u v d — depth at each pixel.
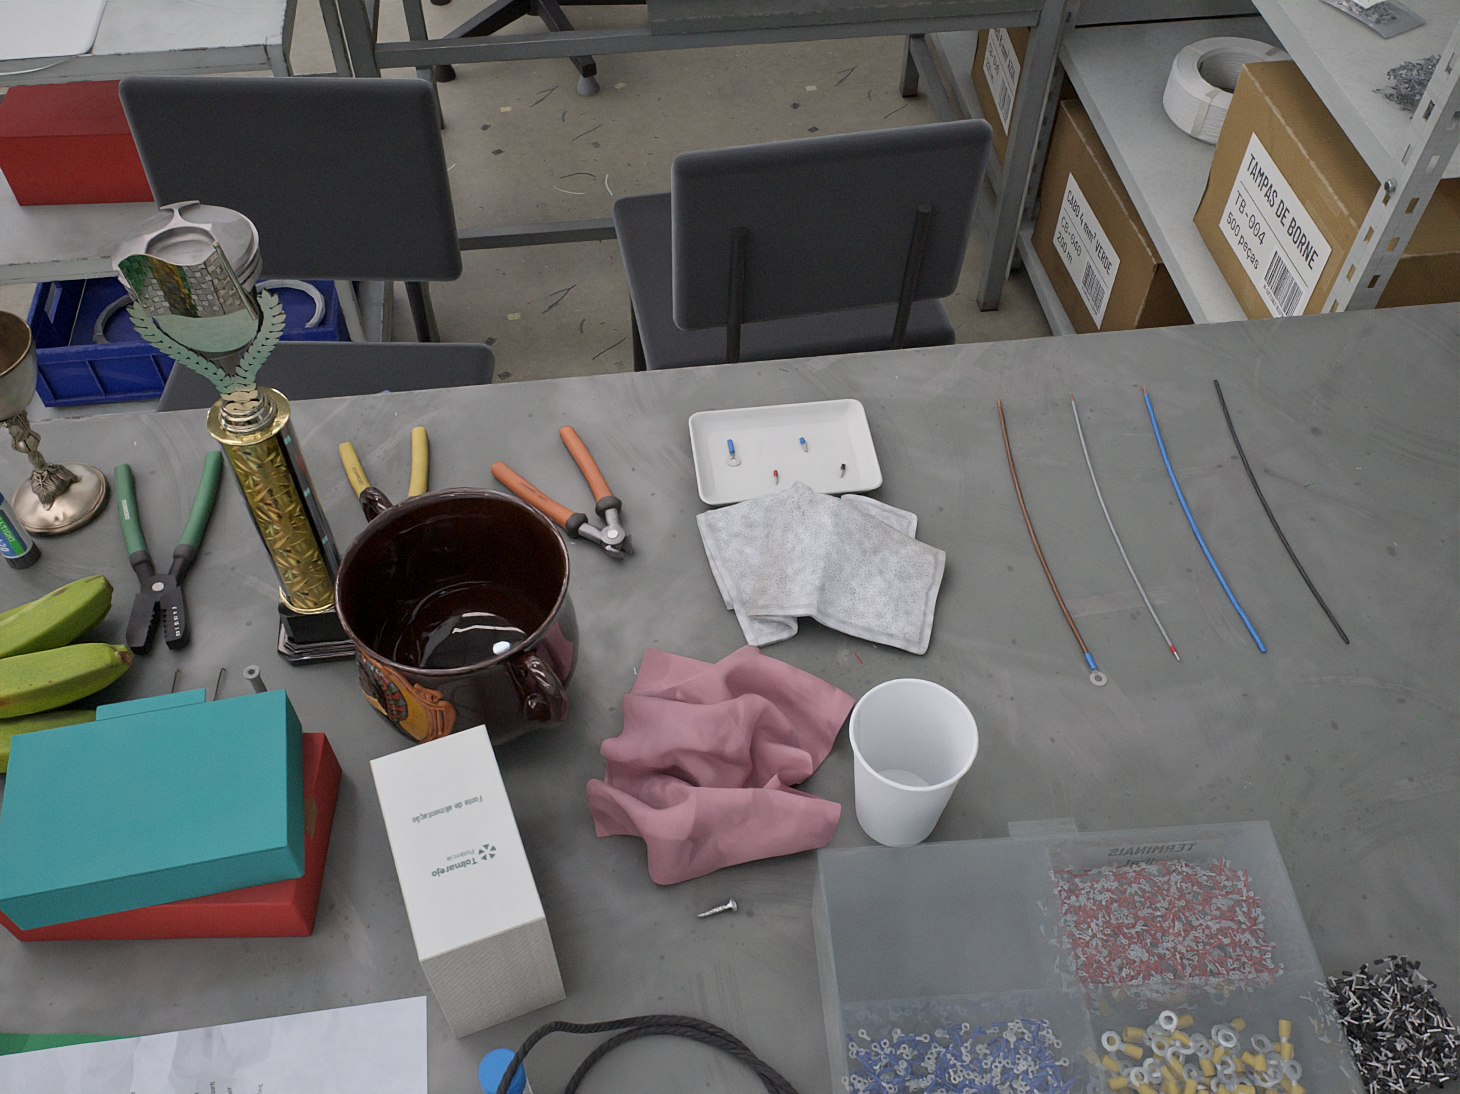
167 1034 0.863
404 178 1.643
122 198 2.022
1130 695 1.028
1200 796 0.974
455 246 1.723
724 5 2.035
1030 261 2.482
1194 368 1.255
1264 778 0.983
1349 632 1.066
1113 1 2.294
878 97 3.020
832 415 1.206
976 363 1.258
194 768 0.870
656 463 1.177
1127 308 2.133
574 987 0.884
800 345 1.827
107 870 0.826
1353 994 0.879
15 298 2.582
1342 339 1.281
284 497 0.913
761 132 2.933
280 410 0.881
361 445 1.189
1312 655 1.052
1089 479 1.167
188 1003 0.876
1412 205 1.540
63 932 0.890
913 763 0.969
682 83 3.052
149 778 0.866
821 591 1.049
